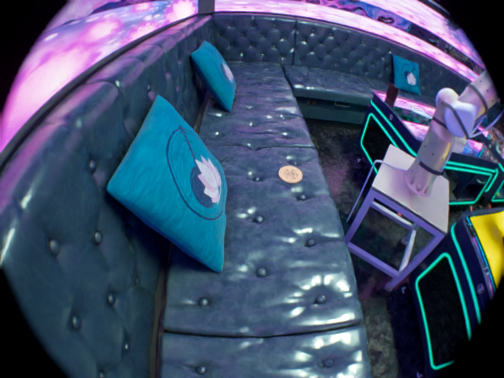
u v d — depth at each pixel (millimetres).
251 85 1728
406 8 1723
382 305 1023
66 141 327
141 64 627
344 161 1834
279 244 793
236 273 714
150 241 691
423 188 775
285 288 684
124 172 473
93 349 302
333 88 1842
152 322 601
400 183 829
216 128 1275
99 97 433
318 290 692
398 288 1084
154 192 515
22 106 274
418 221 735
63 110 365
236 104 1478
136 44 805
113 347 368
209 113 1397
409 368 730
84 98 404
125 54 659
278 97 1600
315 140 2009
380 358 812
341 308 636
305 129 1310
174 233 575
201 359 521
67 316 263
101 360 312
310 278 708
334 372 493
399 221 1175
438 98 616
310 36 2062
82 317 317
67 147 327
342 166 1788
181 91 1072
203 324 592
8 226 180
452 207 1539
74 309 297
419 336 854
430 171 719
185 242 603
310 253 777
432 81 2242
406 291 1065
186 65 1158
